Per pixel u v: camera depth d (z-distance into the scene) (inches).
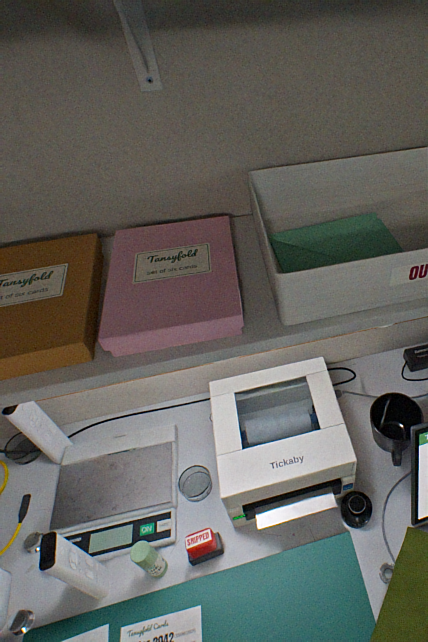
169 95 18.04
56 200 19.83
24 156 18.16
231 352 17.07
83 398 29.98
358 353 35.38
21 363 15.29
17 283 17.45
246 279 19.55
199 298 16.97
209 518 27.01
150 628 23.12
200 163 20.46
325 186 22.18
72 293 17.10
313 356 33.95
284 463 24.53
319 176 21.67
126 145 18.97
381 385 33.82
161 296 17.02
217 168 20.87
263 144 20.66
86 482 27.25
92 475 27.56
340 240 20.97
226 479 23.90
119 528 25.94
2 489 27.96
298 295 16.47
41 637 22.82
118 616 23.47
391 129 21.95
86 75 16.75
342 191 22.68
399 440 27.19
